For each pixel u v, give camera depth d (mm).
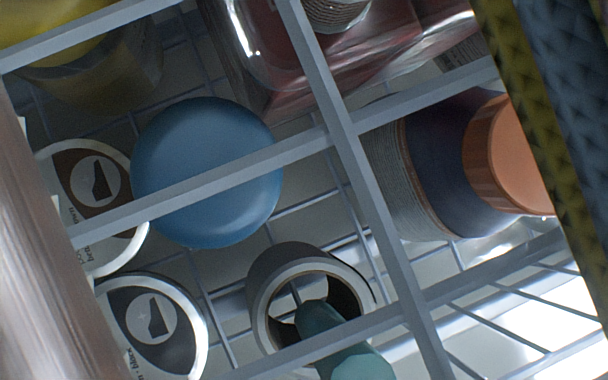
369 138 342
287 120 394
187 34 419
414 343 416
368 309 309
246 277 405
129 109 404
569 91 87
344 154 107
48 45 109
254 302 310
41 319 65
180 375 378
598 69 86
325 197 416
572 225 105
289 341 351
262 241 450
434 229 303
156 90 456
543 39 88
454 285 107
